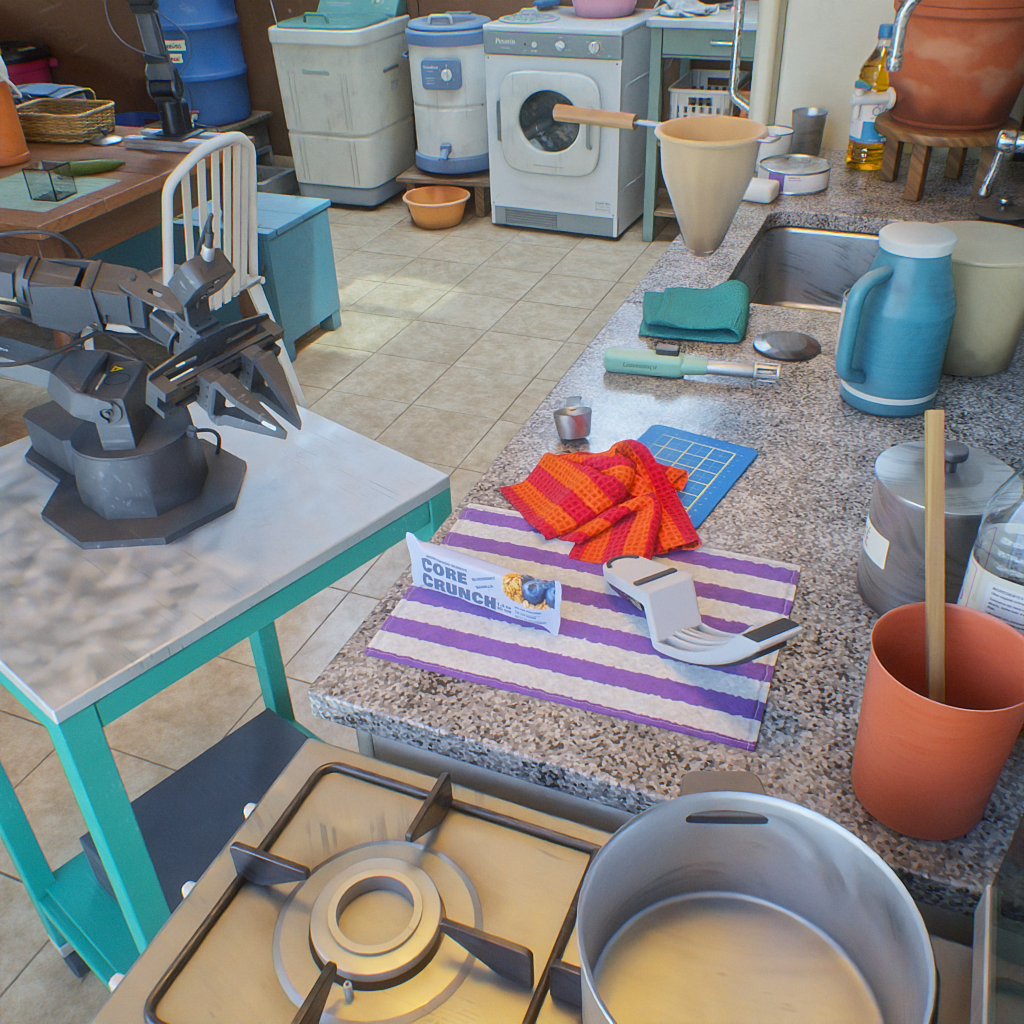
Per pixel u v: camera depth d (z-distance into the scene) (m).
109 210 2.458
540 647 0.869
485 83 4.469
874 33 2.094
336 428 1.215
